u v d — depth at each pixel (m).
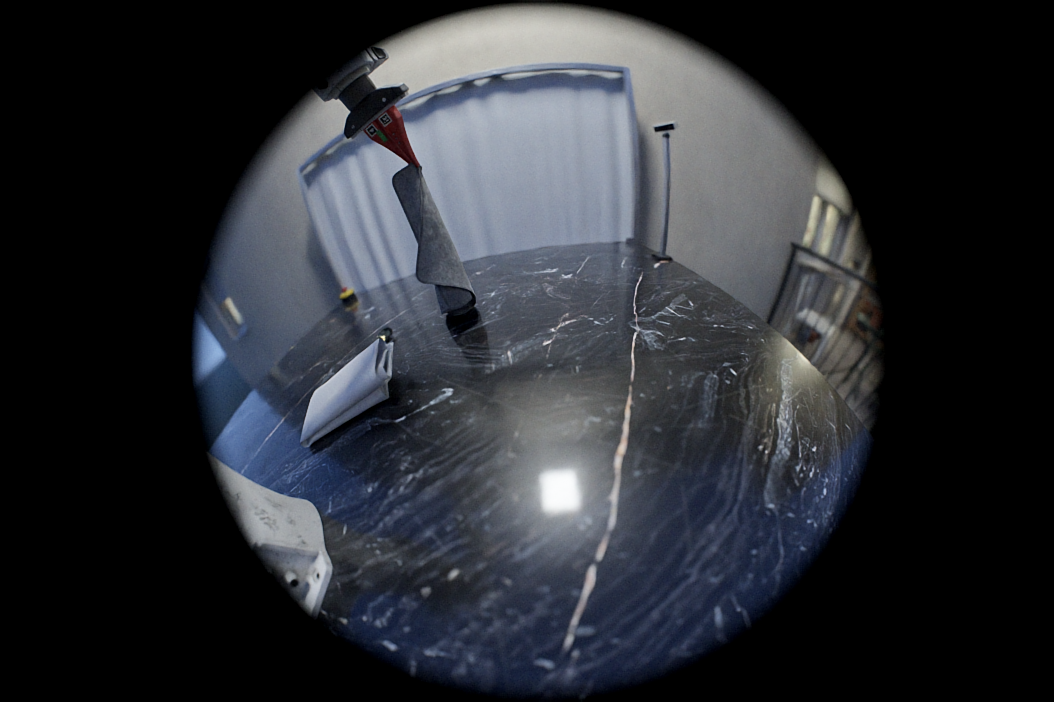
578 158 0.698
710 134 0.565
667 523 0.133
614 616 0.081
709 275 1.123
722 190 0.762
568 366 0.308
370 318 0.603
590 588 0.104
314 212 0.635
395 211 0.776
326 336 0.580
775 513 0.096
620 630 0.071
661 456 0.185
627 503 0.157
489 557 0.132
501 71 0.395
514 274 0.672
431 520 0.158
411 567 0.117
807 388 0.180
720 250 1.004
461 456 0.215
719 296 0.429
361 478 0.188
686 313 0.382
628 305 0.428
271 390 0.361
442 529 0.151
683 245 1.015
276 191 0.523
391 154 0.588
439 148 0.620
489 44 0.336
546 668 0.052
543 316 0.430
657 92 0.476
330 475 0.185
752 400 0.203
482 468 0.203
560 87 0.475
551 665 0.054
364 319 0.610
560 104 0.531
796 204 0.652
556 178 0.758
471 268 0.829
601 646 0.063
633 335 0.346
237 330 1.230
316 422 0.216
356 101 0.098
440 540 0.142
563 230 0.913
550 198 0.817
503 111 0.542
